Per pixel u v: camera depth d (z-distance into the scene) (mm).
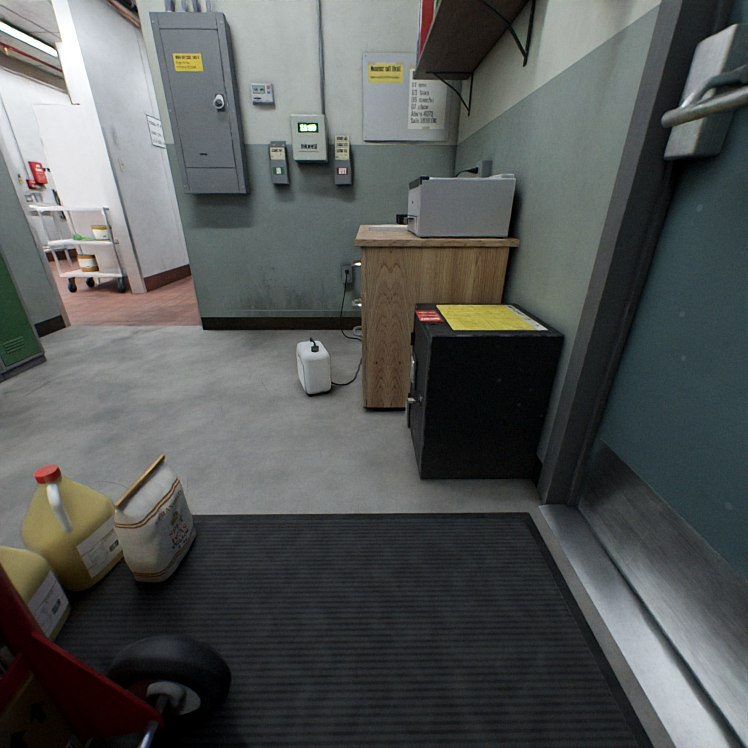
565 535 999
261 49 2009
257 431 1473
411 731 624
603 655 736
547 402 1091
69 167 3732
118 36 3444
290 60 2030
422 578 882
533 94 1194
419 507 1101
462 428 1126
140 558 826
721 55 582
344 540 982
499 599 835
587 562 923
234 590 853
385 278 1357
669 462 743
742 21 596
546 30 1107
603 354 895
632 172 734
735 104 498
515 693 673
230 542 975
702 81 580
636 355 833
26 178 5613
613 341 881
